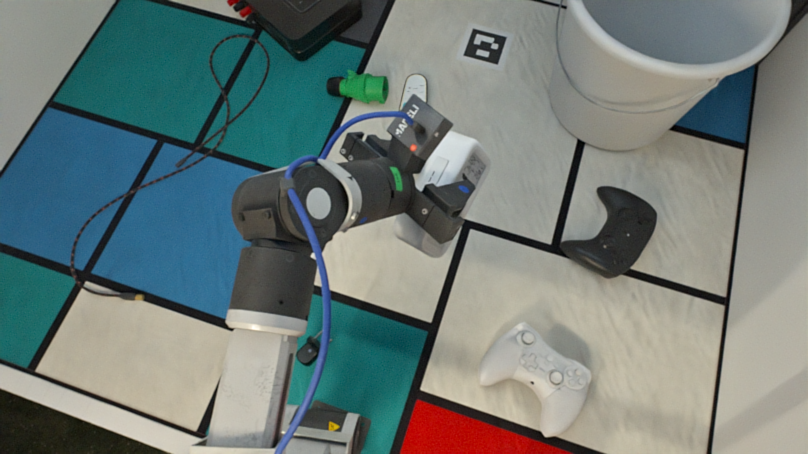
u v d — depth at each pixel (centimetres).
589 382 76.9
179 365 81.5
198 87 99.7
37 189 92.4
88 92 99.4
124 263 87.4
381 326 83.5
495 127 96.2
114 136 96.0
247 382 37.4
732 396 75.7
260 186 40.5
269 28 100.8
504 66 100.9
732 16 81.0
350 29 104.3
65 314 84.5
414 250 87.9
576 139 95.2
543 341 78.4
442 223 49.4
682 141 94.9
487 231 89.0
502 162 93.6
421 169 60.1
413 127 45.6
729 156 93.7
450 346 82.3
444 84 99.6
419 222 51.0
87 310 84.7
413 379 80.6
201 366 81.5
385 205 47.4
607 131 87.4
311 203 39.6
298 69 101.0
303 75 100.5
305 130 96.2
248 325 37.2
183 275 86.6
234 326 37.9
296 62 101.6
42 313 84.6
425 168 58.3
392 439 77.6
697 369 80.8
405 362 81.5
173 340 82.9
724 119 96.4
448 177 56.8
